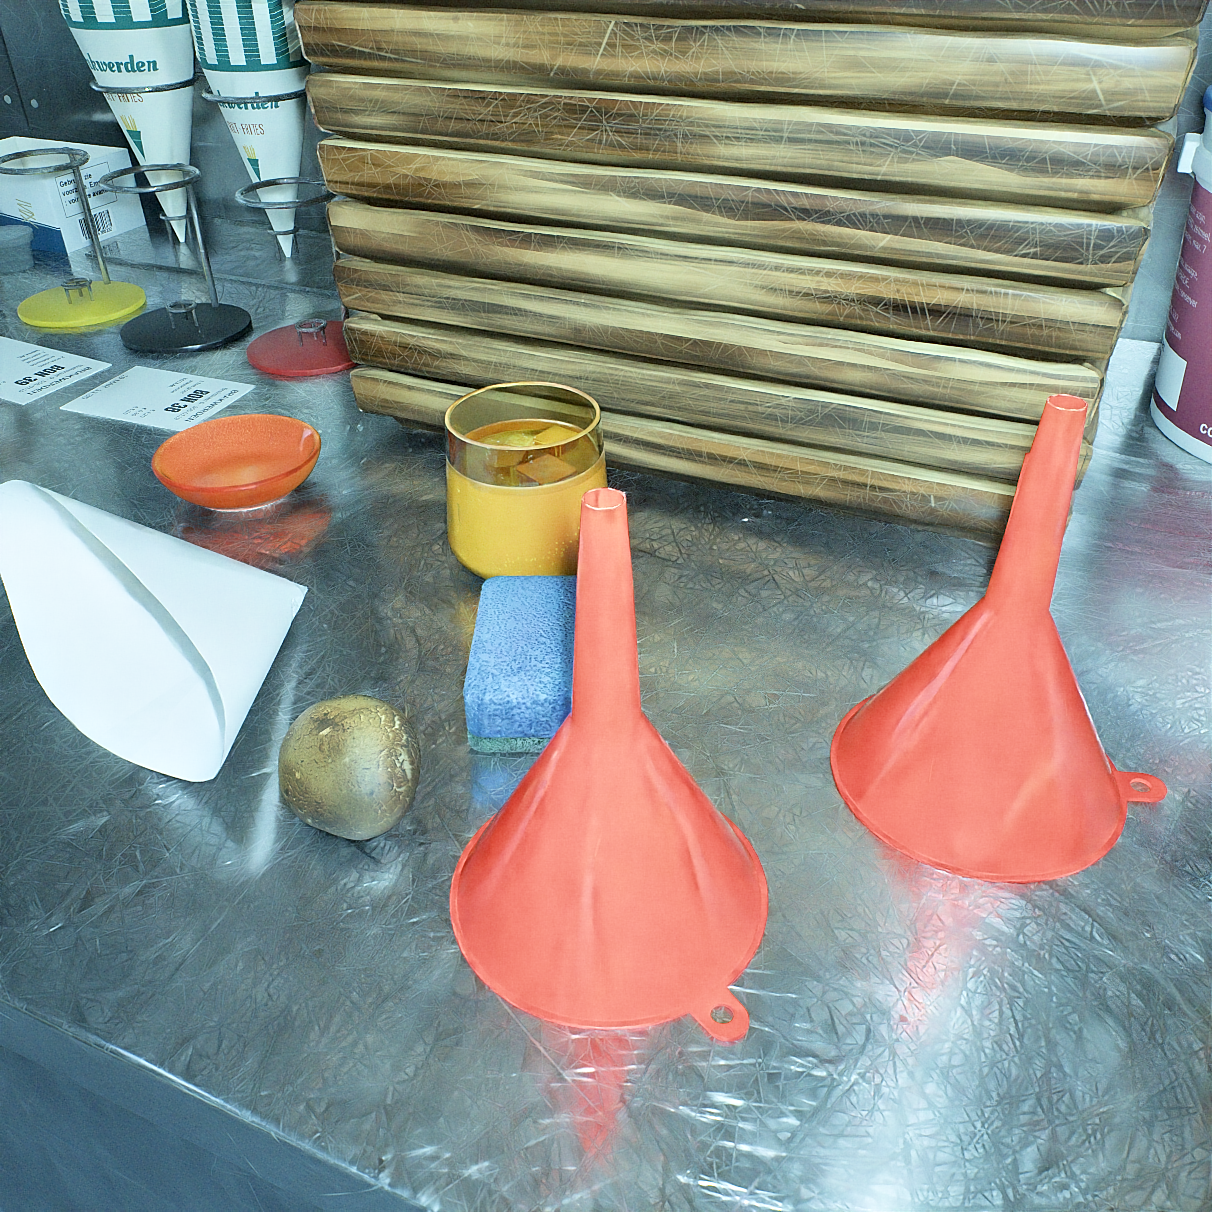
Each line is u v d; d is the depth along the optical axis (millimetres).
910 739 429
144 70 961
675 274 582
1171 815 442
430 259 643
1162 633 541
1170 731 483
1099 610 558
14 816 450
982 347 552
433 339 668
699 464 639
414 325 680
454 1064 356
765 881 415
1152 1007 370
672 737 484
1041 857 415
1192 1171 324
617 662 339
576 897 363
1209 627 545
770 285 563
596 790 357
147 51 951
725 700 504
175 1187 512
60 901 414
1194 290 663
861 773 448
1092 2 444
